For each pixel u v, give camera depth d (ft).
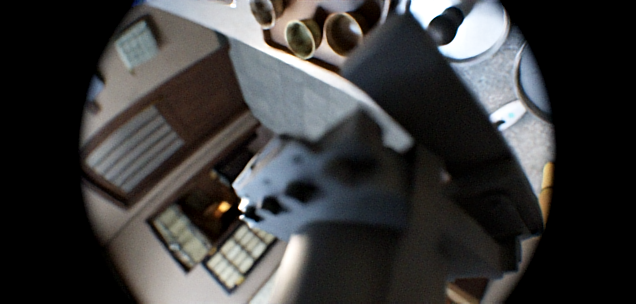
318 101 6.456
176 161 8.267
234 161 15.363
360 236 0.179
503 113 0.810
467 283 2.980
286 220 0.240
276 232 0.297
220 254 6.930
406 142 5.326
